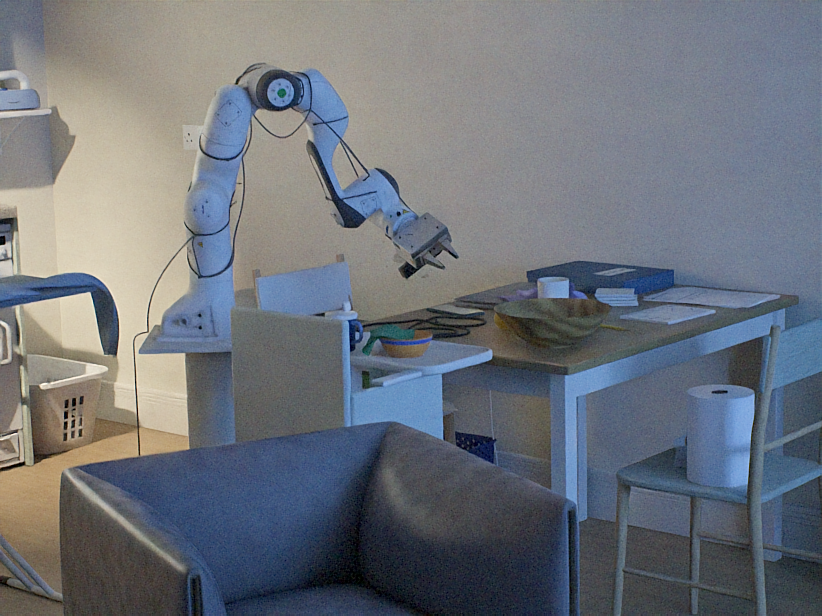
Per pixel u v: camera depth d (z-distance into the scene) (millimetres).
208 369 4287
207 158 4228
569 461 3914
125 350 6511
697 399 3866
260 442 3275
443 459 3145
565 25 5024
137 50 6221
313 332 3600
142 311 6415
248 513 3144
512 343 4090
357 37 5542
